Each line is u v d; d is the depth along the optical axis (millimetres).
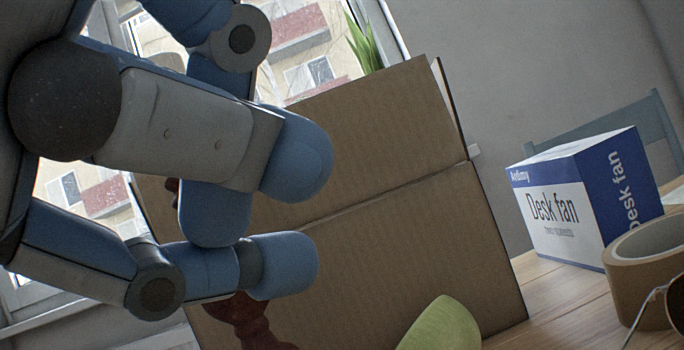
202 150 109
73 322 1404
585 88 1325
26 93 74
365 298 409
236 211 160
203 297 165
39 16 74
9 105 77
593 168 411
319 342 407
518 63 1340
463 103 1347
